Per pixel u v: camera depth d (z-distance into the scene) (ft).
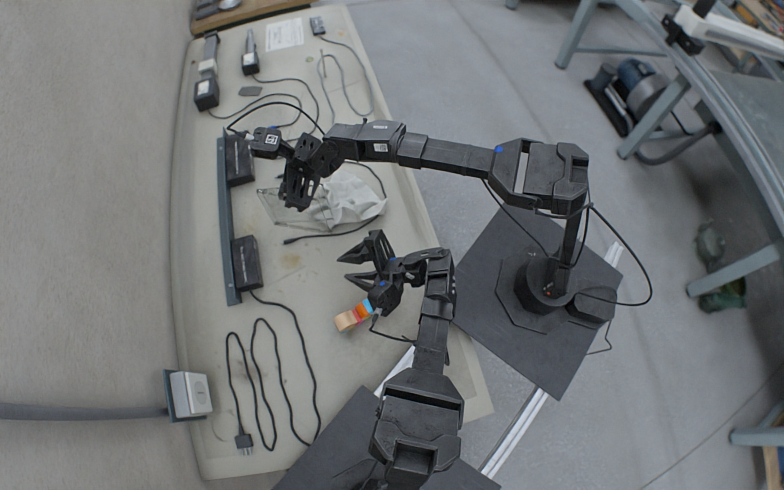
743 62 7.984
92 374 1.413
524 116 7.009
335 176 3.023
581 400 4.924
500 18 8.502
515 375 5.088
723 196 6.564
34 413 0.870
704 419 4.667
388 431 1.126
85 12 1.578
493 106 7.074
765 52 4.129
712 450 4.418
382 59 7.556
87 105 1.715
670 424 4.688
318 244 2.801
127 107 2.273
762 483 3.956
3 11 0.811
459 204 6.144
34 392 0.968
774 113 3.940
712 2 3.194
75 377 1.273
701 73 3.927
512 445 2.173
